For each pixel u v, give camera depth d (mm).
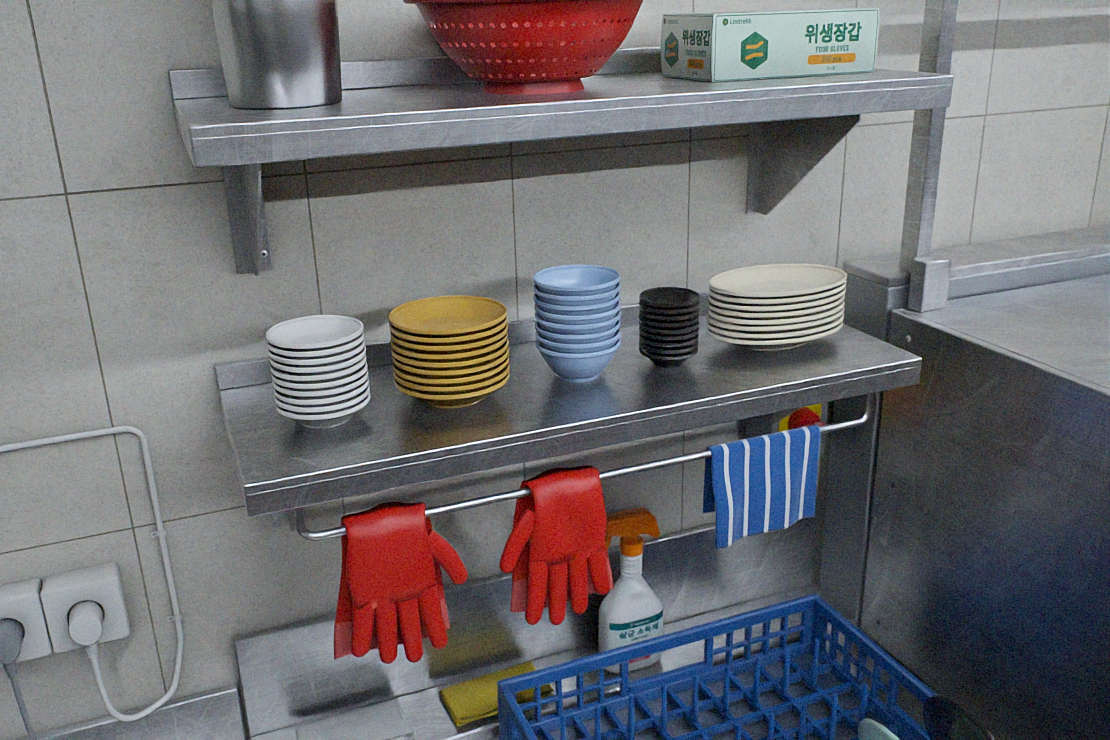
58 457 1136
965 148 1489
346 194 1164
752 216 1385
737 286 1269
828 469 1593
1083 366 1142
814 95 1035
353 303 1209
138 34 1030
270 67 910
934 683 1402
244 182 1077
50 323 1088
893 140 1434
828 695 1385
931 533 1359
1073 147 1570
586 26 948
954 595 1336
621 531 1361
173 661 1271
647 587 1411
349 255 1188
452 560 1065
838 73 1132
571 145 1250
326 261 1180
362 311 1217
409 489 1320
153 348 1137
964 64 1439
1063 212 1607
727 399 1120
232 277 1145
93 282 1091
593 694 1393
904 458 1386
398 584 1048
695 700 1329
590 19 945
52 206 1052
